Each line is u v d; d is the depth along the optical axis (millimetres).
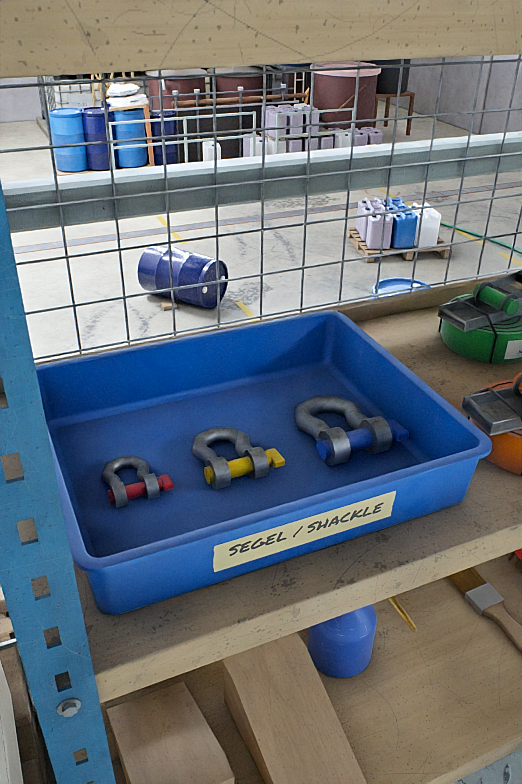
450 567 521
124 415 637
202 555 450
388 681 821
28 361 293
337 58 285
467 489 542
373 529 515
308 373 705
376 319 817
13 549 340
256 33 266
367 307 806
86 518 523
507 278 779
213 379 672
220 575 470
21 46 236
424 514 534
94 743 446
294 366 705
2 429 304
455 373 718
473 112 751
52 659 390
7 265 269
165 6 248
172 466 577
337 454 565
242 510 534
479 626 890
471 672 833
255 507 537
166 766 663
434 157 771
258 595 470
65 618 378
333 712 740
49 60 242
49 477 327
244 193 698
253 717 720
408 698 803
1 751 594
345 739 728
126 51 251
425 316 826
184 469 574
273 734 715
